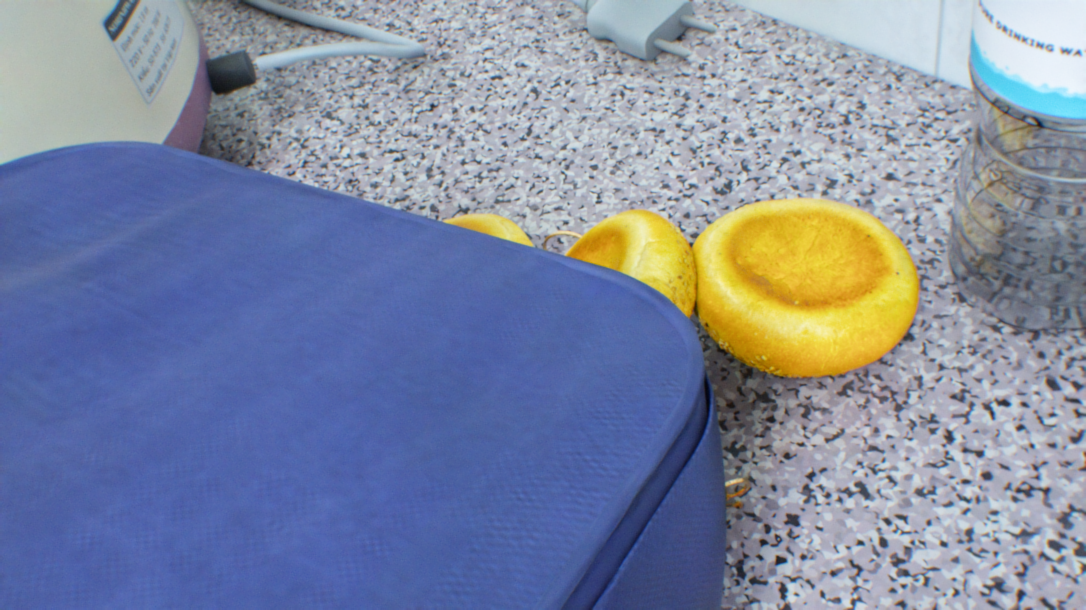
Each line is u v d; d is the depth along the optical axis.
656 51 0.496
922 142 0.427
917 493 0.332
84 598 0.175
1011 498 0.324
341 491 0.195
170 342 0.237
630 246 0.347
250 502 0.192
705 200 0.433
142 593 0.176
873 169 0.424
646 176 0.449
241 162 0.516
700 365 0.226
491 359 0.232
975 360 0.358
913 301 0.348
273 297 0.249
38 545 0.183
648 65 0.497
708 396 0.240
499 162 0.475
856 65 0.466
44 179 0.317
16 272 0.272
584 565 0.185
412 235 0.279
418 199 0.471
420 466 0.202
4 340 0.234
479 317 0.243
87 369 0.230
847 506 0.334
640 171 0.452
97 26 0.400
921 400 0.352
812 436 0.352
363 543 0.185
